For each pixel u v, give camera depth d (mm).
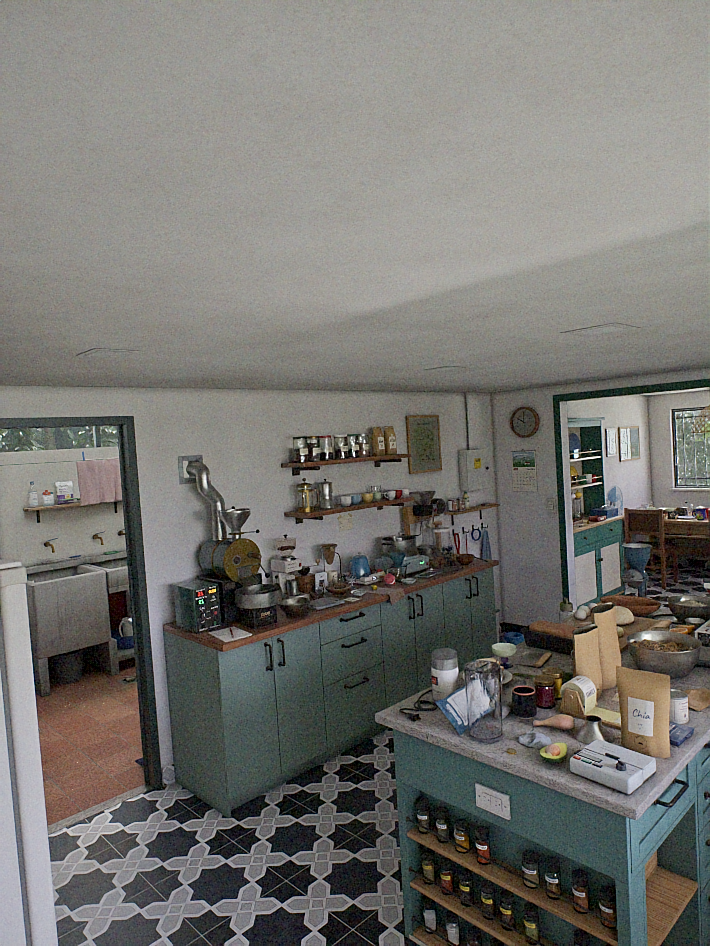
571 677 2414
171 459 3594
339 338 2271
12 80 616
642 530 7206
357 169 872
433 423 5190
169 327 1880
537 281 1592
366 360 2934
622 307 2011
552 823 1771
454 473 5400
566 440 5385
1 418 2988
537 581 5590
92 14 532
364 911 2486
